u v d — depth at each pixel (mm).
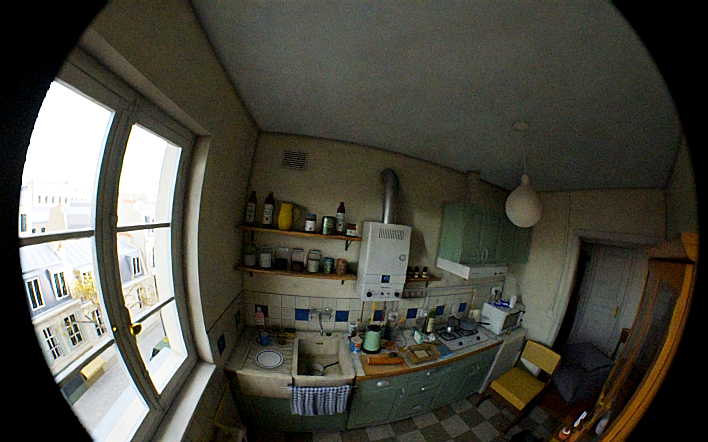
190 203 691
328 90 829
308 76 713
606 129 376
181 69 327
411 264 1767
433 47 465
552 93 429
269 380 913
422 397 1271
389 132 1265
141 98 268
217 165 816
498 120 795
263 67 618
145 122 328
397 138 1346
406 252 1494
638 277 829
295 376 977
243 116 978
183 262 694
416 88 734
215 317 874
